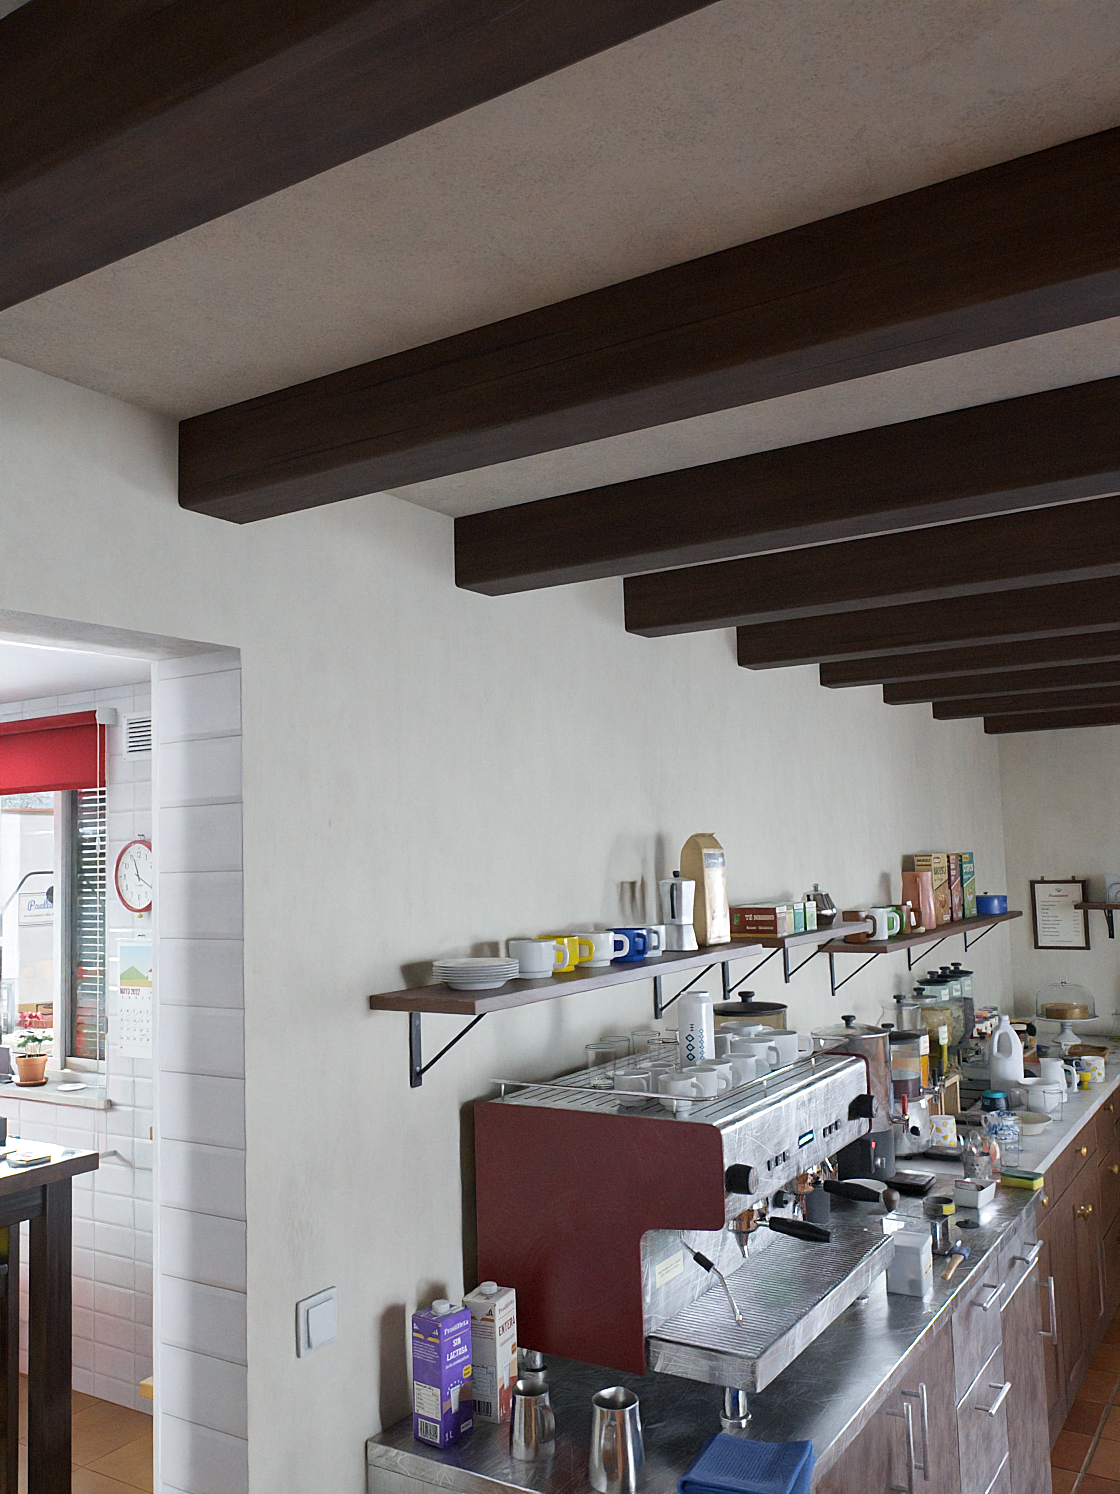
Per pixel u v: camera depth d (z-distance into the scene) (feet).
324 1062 6.403
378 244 4.253
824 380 4.490
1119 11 3.174
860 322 4.070
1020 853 19.666
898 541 8.383
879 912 12.824
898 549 8.380
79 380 5.350
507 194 3.960
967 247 3.893
